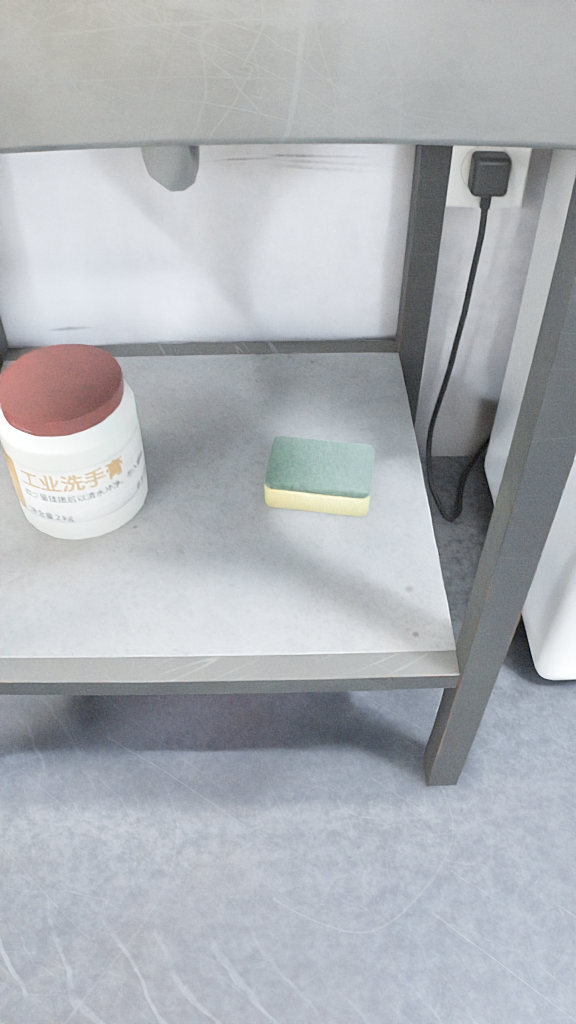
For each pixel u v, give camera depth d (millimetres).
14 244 879
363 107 338
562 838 772
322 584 727
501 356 1003
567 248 407
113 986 685
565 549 776
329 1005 675
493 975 688
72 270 905
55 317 949
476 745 840
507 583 575
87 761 830
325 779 818
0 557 747
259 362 933
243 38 316
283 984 688
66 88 329
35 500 732
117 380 703
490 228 877
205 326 965
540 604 851
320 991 683
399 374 918
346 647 684
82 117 338
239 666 672
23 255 889
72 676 665
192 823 788
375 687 676
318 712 868
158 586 726
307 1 306
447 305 949
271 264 907
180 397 893
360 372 921
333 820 789
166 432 857
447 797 803
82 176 826
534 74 327
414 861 761
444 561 1002
